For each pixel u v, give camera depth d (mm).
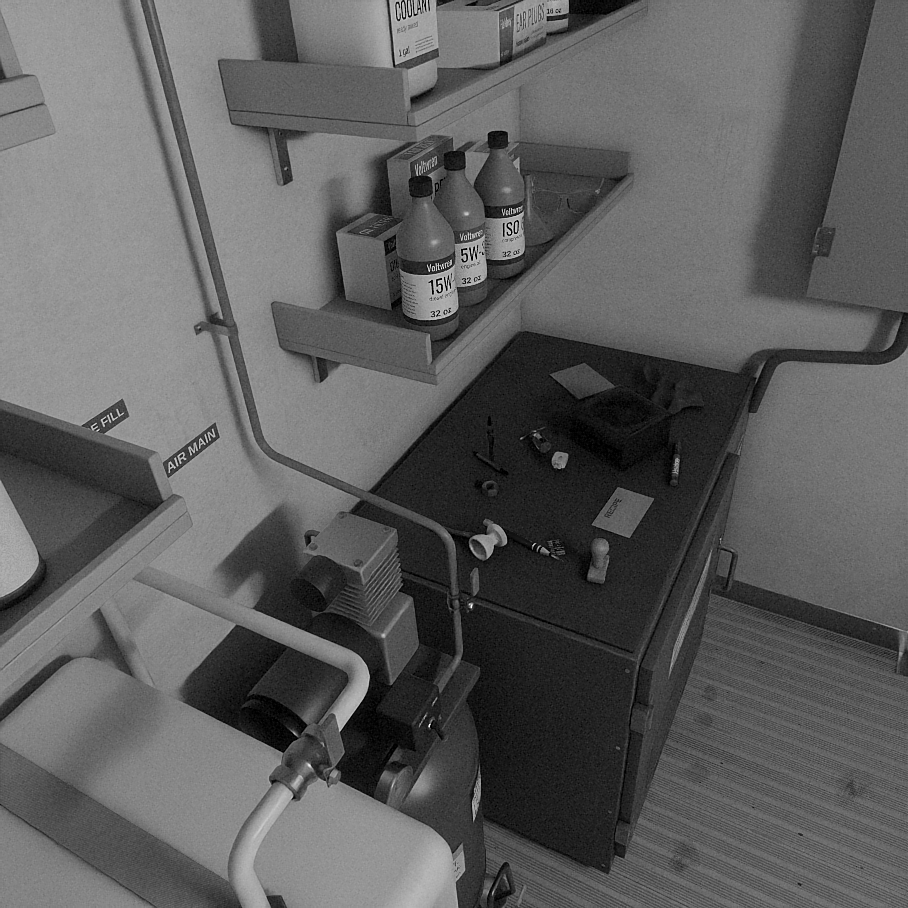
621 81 1663
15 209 811
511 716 1495
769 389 1898
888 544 1981
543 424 1745
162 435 1071
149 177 948
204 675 1284
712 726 1999
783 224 1670
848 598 2132
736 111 1591
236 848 638
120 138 900
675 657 1529
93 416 962
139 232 955
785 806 1824
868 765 1896
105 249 918
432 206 1106
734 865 1725
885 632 2134
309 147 1192
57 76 816
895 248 1467
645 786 1655
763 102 1559
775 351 1837
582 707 1370
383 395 1574
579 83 1706
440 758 1206
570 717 1404
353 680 755
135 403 1015
